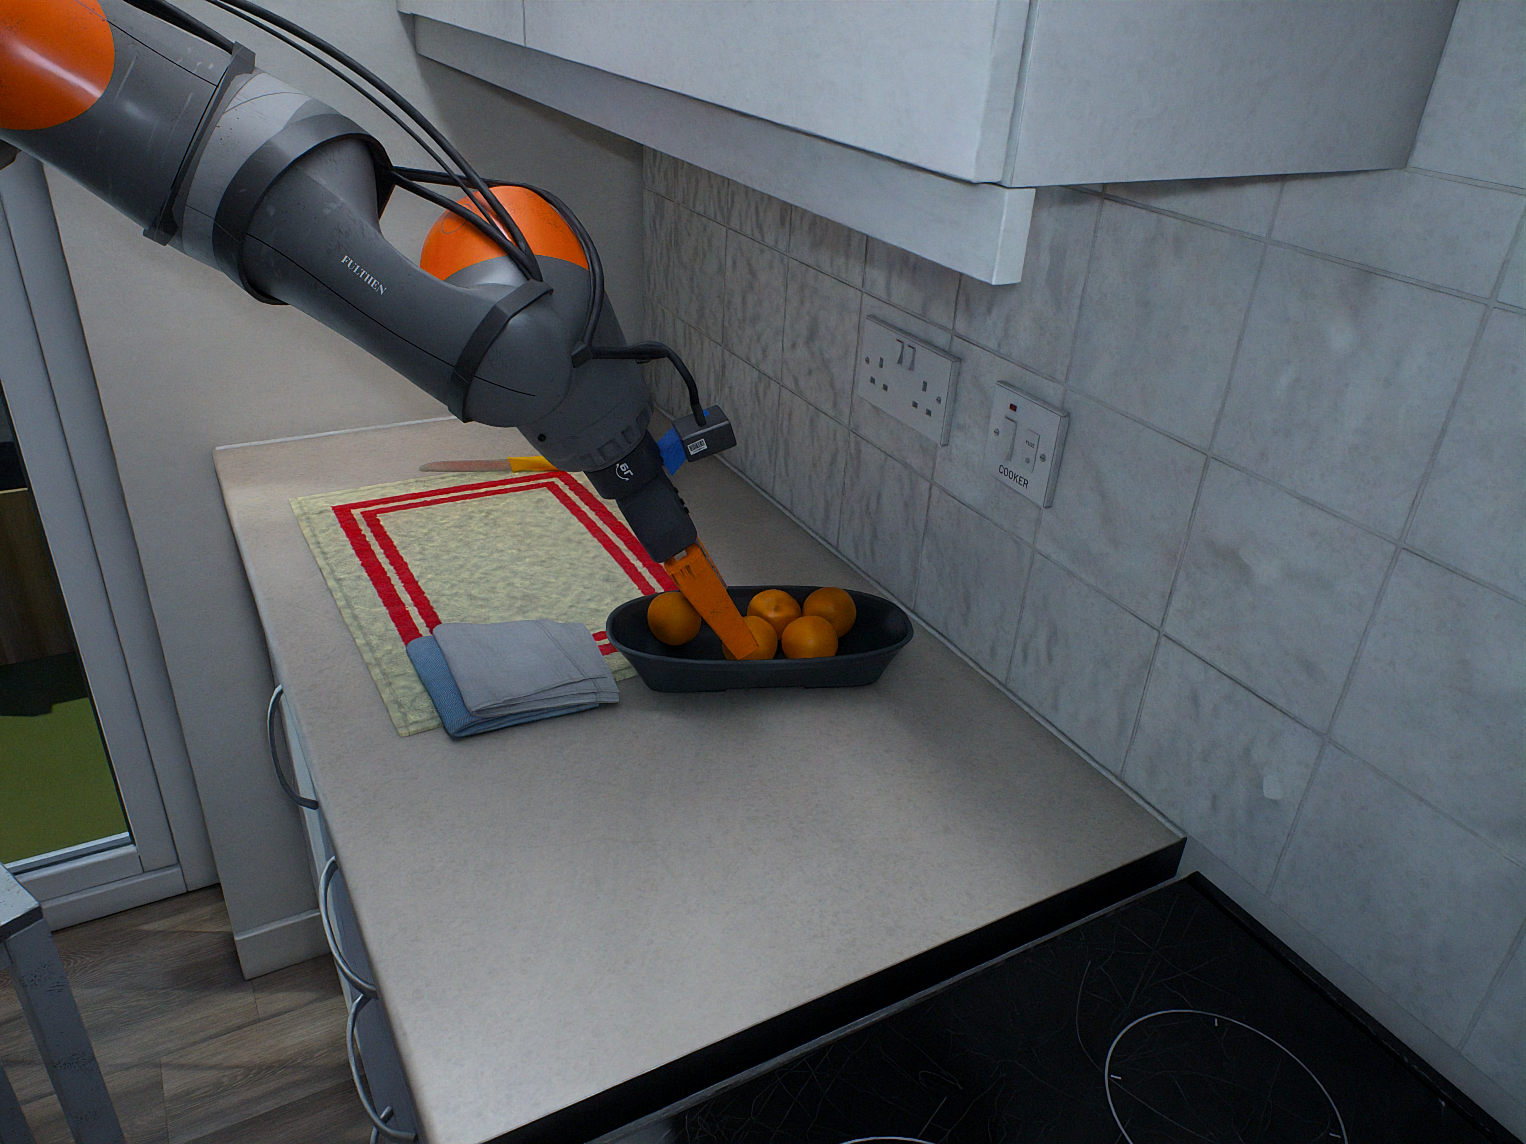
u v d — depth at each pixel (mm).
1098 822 901
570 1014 711
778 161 674
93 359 1314
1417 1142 684
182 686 1548
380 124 1351
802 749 961
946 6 492
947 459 1066
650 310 1605
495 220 770
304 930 1821
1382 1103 706
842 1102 684
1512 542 628
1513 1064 689
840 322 1180
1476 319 622
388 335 740
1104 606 921
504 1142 640
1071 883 839
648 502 878
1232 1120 689
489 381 753
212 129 704
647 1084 683
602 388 820
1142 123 530
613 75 856
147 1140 1567
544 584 1170
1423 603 681
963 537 1068
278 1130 1591
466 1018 703
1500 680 649
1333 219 683
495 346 740
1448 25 605
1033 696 1023
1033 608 999
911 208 571
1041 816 903
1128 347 844
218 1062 1680
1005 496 1002
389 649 1048
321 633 1073
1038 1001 760
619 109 859
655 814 878
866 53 548
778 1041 732
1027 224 523
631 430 849
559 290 766
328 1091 1649
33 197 1403
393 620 1092
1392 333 665
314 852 1537
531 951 753
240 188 708
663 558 878
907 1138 666
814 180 644
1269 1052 735
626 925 777
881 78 541
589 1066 679
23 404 1511
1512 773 654
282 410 1447
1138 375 841
